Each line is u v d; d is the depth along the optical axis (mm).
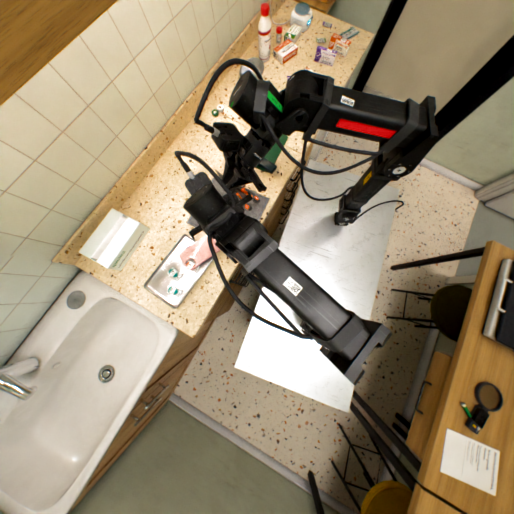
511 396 748
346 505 1248
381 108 313
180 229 715
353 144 1869
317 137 1079
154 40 564
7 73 213
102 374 760
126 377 759
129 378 758
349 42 881
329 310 253
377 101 315
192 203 285
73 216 601
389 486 892
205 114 833
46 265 600
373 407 1376
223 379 1389
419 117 320
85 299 689
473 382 756
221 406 1351
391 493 881
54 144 479
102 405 737
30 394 548
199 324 644
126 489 756
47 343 654
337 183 801
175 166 773
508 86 1157
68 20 233
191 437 1120
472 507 668
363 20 1217
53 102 443
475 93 1301
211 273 683
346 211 626
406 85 1512
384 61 1455
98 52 469
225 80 878
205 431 1211
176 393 1361
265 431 1326
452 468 690
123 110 581
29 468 629
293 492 1142
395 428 1319
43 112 436
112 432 604
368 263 729
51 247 588
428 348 1434
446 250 1654
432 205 1746
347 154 1841
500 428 723
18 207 477
